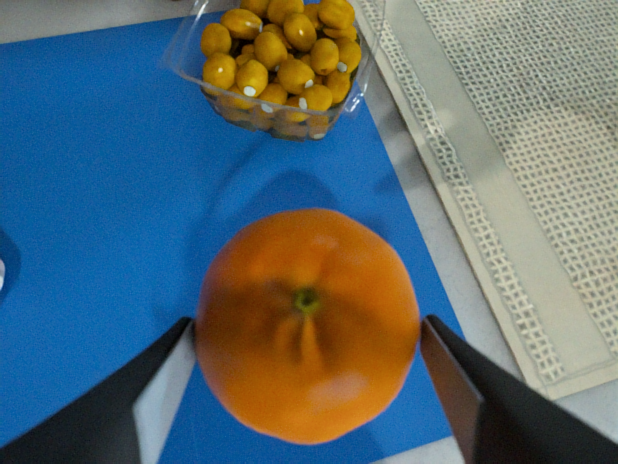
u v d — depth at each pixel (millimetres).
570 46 401
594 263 308
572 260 308
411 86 371
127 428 77
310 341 96
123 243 299
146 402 83
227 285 104
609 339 285
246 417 102
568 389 270
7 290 281
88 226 303
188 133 341
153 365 93
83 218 305
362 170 334
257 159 333
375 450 252
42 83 355
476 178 334
